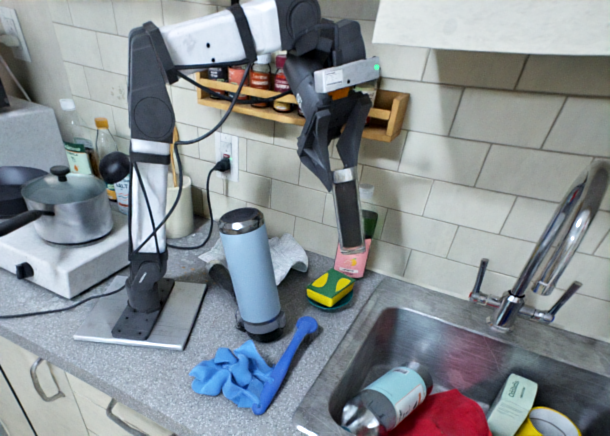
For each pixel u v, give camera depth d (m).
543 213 0.790
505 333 0.857
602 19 0.415
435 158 0.829
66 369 0.771
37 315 0.841
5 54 1.301
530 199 0.788
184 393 0.700
